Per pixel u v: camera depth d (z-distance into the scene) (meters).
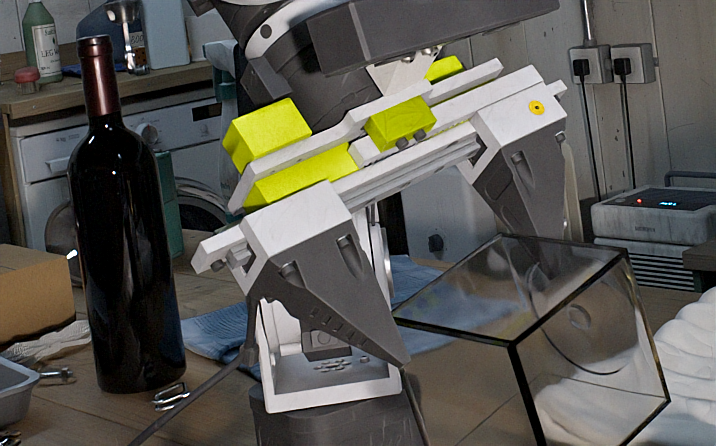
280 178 0.594
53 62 3.247
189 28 3.342
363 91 0.616
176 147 3.151
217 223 3.182
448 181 3.069
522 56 3.504
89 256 1.144
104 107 1.155
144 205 1.148
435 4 0.573
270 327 0.763
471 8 0.587
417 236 3.168
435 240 3.102
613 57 3.226
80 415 1.113
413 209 3.166
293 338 0.769
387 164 0.619
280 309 0.758
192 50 3.346
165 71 3.178
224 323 1.300
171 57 3.271
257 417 0.815
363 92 0.616
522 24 3.490
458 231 3.067
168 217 1.644
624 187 3.320
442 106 0.634
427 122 0.614
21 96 2.999
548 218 0.639
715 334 1.033
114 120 1.159
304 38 0.623
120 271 1.138
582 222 3.432
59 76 3.260
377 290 0.584
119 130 1.159
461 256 3.071
